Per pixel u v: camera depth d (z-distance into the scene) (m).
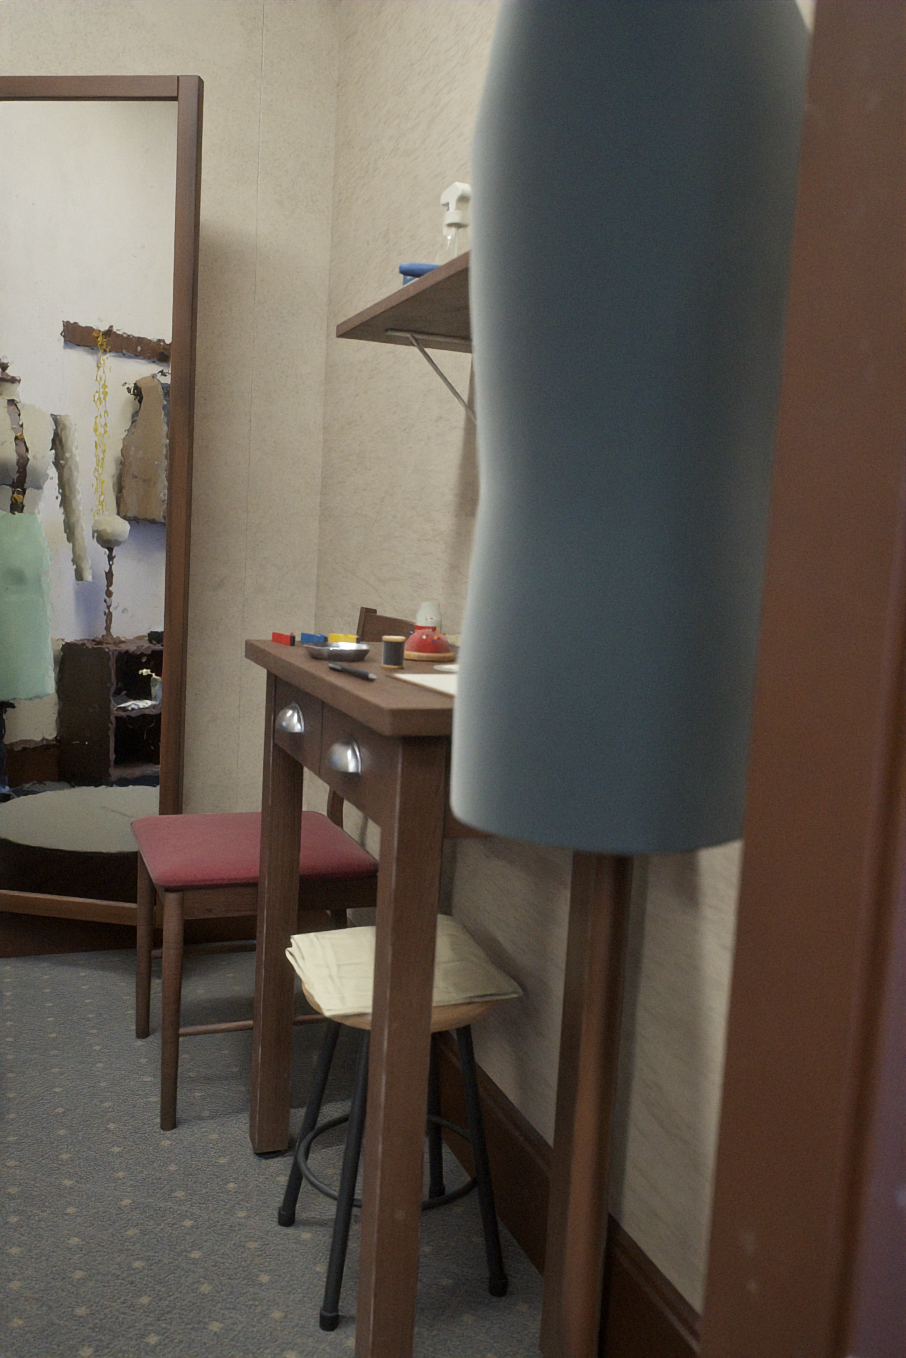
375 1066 1.316
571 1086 1.400
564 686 0.776
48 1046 2.285
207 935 2.903
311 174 2.779
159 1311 1.531
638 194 0.720
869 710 0.565
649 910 1.419
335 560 2.746
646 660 0.768
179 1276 1.604
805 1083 0.606
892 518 0.552
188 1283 1.591
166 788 2.542
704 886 1.310
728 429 0.781
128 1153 1.912
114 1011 2.466
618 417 0.758
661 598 0.771
